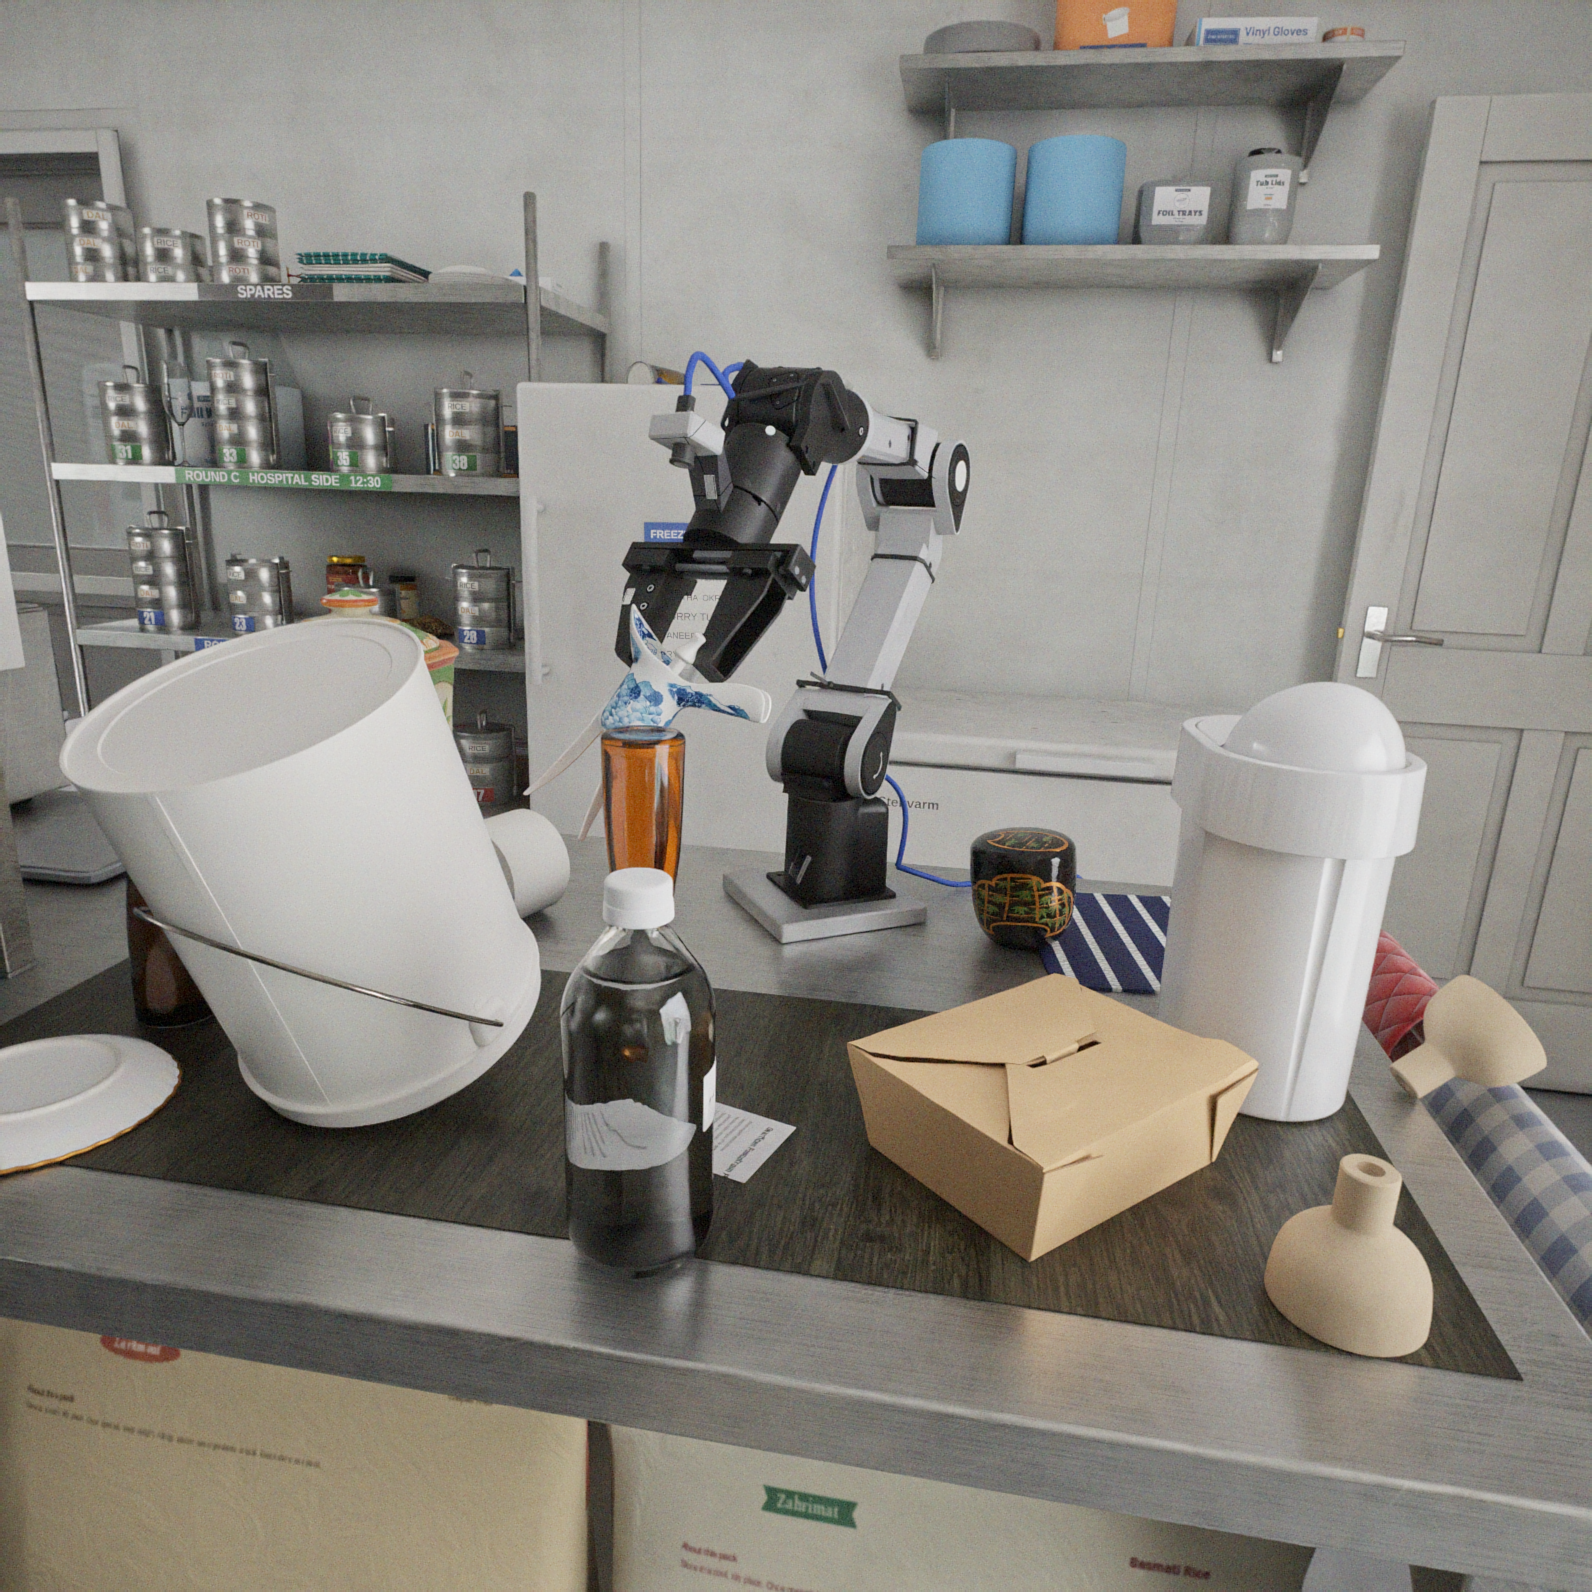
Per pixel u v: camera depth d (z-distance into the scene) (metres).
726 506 0.746
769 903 0.953
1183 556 2.475
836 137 2.372
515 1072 0.696
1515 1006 2.488
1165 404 2.398
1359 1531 0.433
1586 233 2.084
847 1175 0.603
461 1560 0.640
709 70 2.380
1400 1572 1.371
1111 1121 0.544
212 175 2.625
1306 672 2.495
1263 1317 0.507
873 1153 0.623
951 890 1.049
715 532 0.742
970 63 2.077
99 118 2.637
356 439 2.308
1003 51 2.075
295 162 2.584
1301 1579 0.593
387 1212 0.560
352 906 0.547
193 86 2.578
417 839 0.563
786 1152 0.622
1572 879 2.397
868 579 1.019
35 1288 0.524
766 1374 0.466
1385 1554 0.433
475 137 2.500
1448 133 2.076
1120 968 0.878
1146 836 2.010
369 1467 0.649
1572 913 2.416
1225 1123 0.608
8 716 1.159
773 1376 0.466
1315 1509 0.433
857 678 0.966
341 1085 0.599
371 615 0.960
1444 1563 0.430
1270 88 2.132
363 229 2.598
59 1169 0.586
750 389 0.784
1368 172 2.222
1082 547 2.507
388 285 2.159
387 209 2.576
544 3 2.401
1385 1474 0.428
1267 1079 0.661
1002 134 2.316
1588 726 2.307
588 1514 0.675
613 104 2.431
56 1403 0.685
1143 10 2.055
